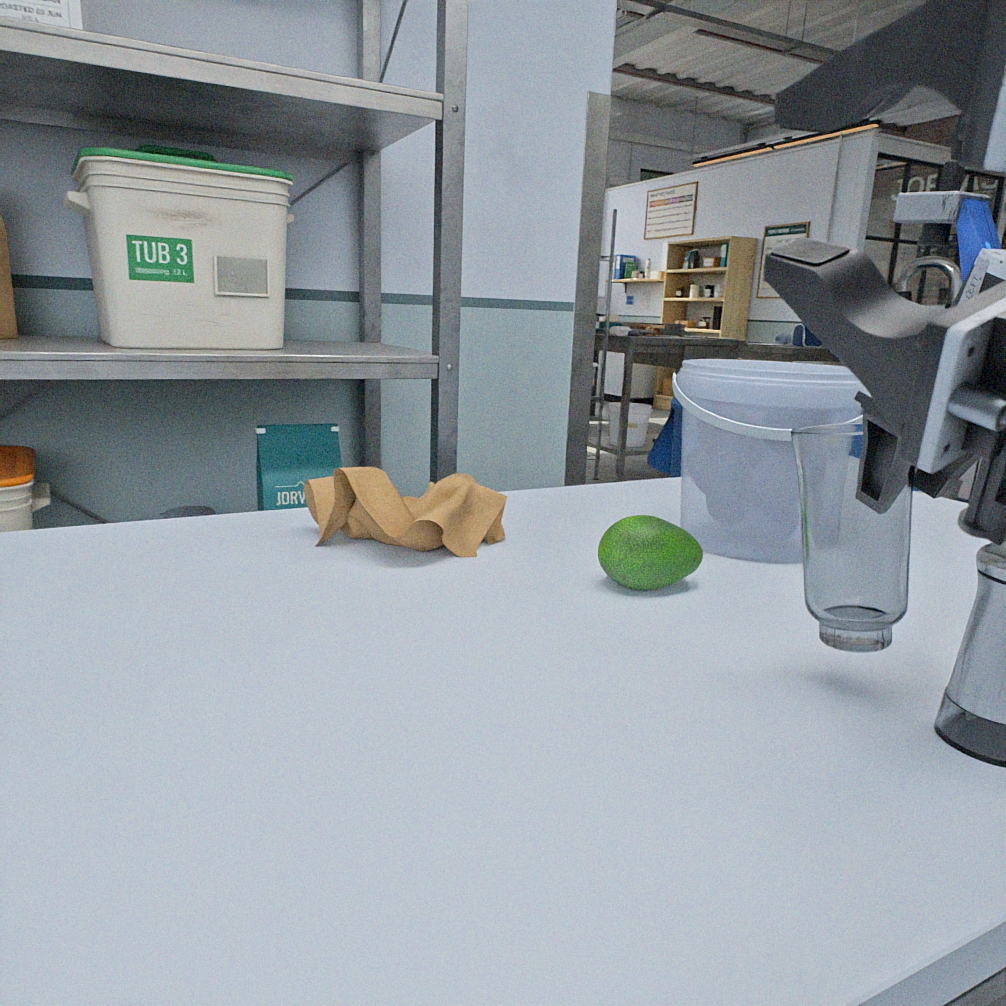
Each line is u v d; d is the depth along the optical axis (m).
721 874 0.350
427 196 1.593
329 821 0.375
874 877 0.352
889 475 0.434
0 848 0.348
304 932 0.308
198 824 0.369
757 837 0.376
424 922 0.315
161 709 0.471
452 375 1.222
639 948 0.307
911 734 0.477
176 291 1.087
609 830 0.377
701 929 0.318
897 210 0.440
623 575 0.685
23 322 1.329
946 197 0.418
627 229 9.566
